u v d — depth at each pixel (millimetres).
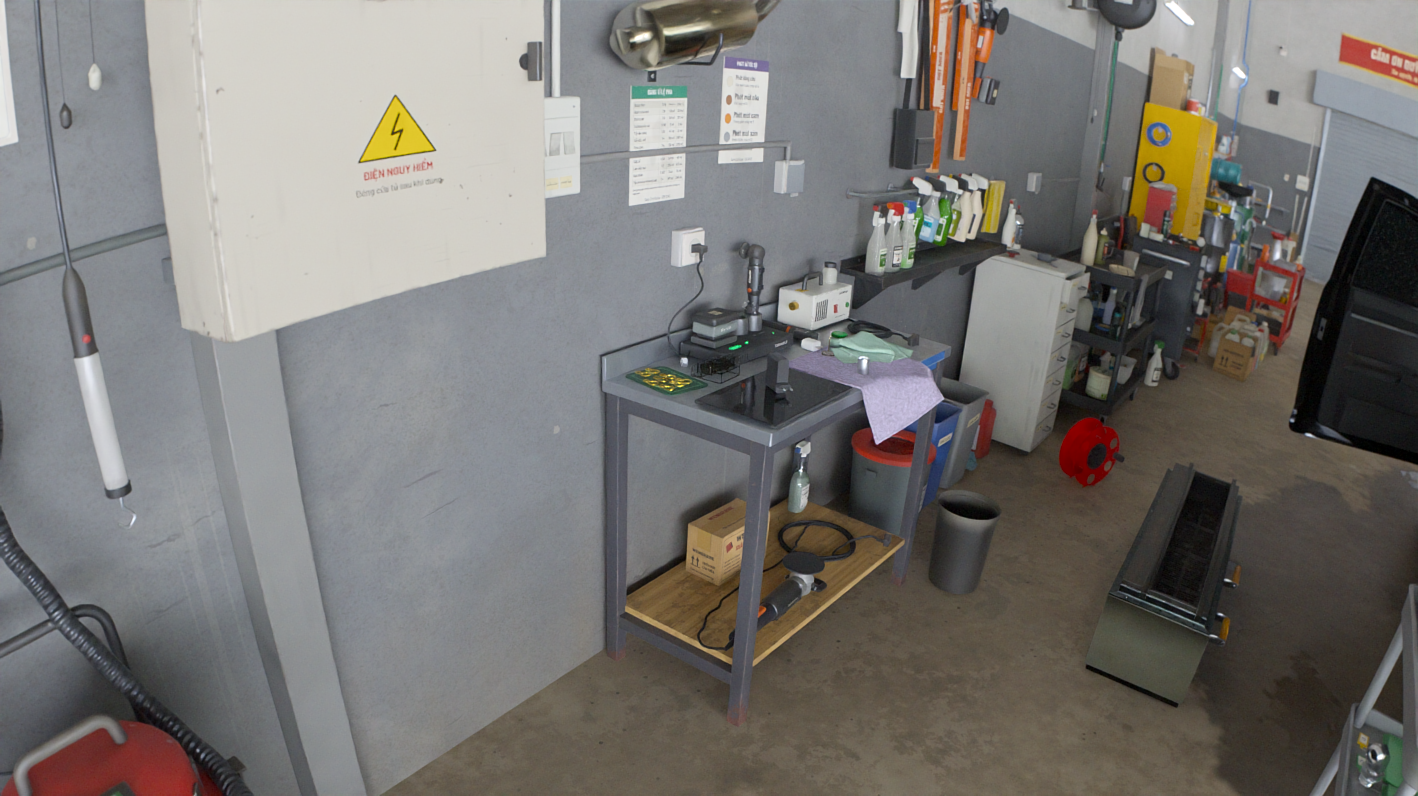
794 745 2396
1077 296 3628
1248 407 4969
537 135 1403
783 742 2406
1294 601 3052
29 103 979
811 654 2725
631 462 2471
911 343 2528
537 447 2164
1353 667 2696
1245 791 2215
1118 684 2617
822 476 3406
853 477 3202
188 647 1618
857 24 2415
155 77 1018
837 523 3024
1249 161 10250
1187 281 4820
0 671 1312
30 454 1228
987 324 3833
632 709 2508
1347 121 8897
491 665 2356
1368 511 3820
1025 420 3922
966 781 2282
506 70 1292
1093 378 4309
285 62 1016
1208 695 2571
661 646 2524
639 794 2244
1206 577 2579
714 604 2610
